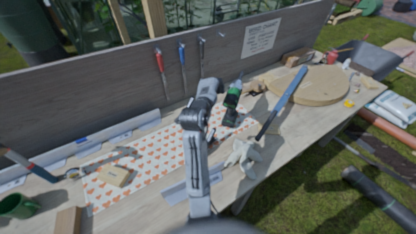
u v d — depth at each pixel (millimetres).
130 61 821
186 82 1063
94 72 765
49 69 670
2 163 797
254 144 972
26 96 684
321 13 1431
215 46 1043
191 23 4119
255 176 845
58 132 849
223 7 4912
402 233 1449
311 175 1754
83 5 3269
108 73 801
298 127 1062
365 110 2239
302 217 1503
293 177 1734
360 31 4119
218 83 650
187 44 930
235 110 1043
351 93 1290
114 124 1001
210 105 576
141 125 1030
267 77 1283
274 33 1258
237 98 866
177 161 889
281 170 1779
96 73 772
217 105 1161
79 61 707
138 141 959
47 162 846
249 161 900
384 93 2321
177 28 3646
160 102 1086
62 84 726
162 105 1112
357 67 2291
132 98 956
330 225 1471
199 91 637
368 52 2334
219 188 809
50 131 824
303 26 1408
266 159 914
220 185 818
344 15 4394
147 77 925
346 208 1557
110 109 925
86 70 742
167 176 838
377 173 1791
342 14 4391
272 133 1015
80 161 874
